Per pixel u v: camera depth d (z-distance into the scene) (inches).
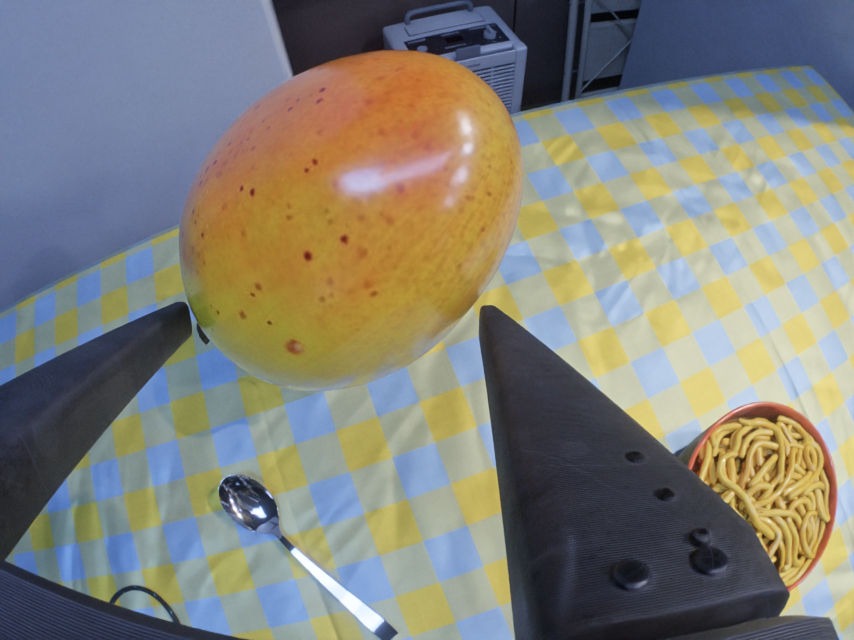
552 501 2.36
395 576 14.45
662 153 21.06
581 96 58.24
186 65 17.71
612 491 2.37
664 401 16.35
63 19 13.16
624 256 18.86
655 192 20.12
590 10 47.56
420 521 15.20
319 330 4.24
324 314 4.14
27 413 2.88
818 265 18.25
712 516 2.08
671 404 16.28
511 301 18.29
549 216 19.77
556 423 3.06
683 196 19.99
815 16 24.30
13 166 17.21
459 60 43.33
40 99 15.40
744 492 11.67
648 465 2.56
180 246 4.87
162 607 13.87
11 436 2.61
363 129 3.77
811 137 21.65
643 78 49.62
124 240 24.72
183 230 4.67
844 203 19.69
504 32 44.74
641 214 19.66
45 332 18.73
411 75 3.94
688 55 40.80
